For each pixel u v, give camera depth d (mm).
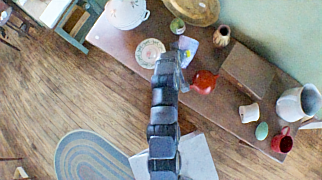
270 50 779
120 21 835
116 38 964
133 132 1617
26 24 1846
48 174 1624
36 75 1916
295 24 526
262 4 574
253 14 658
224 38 758
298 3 441
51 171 1628
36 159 1682
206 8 788
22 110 1848
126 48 943
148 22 959
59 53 1923
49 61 1924
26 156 1708
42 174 1632
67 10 1302
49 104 1802
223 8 756
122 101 1694
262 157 1395
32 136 1752
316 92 545
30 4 1394
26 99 1870
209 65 864
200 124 1553
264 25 666
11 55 2084
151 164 336
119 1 801
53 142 1699
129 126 1634
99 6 1813
